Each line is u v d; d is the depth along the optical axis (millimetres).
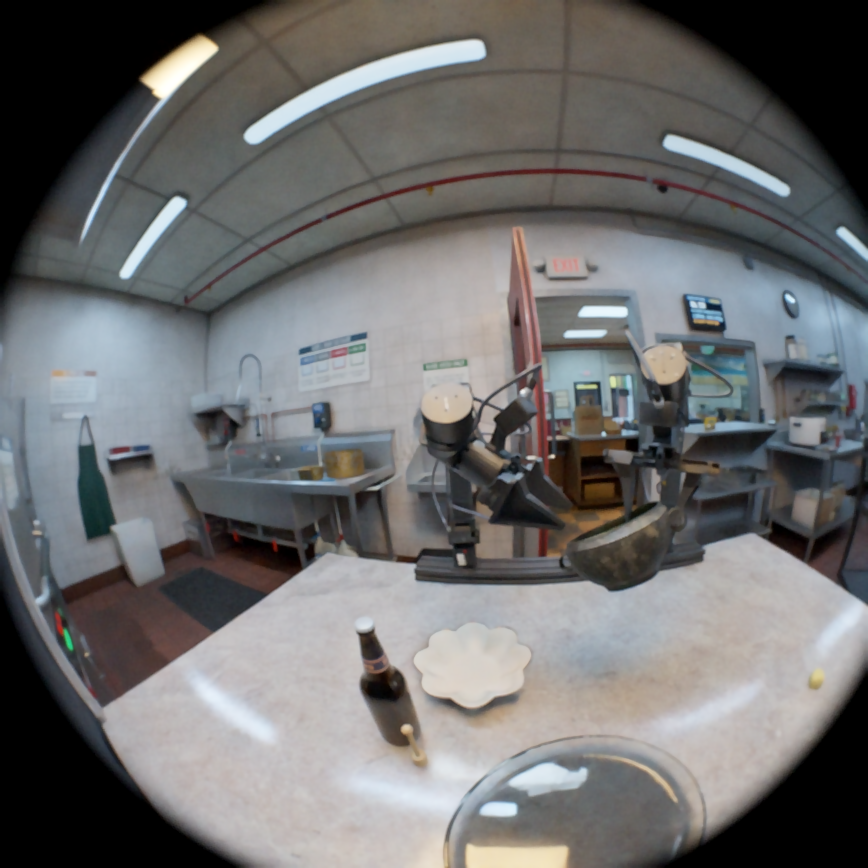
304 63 317
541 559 690
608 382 7908
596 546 264
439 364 1977
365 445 2101
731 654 224
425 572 694
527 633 463
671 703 203
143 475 1718
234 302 2403
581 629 442
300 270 2174
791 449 1106
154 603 1137
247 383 2409
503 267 1819
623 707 235
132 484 1570
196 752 104
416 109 766
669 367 268
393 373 2062
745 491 1234
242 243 1556
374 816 108
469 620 527
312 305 2169
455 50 375
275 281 2248
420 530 2131
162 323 1857
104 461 1257
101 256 676
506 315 1847
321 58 321
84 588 734
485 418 1953
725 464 1565
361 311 2074
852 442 678
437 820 110
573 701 277
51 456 645
